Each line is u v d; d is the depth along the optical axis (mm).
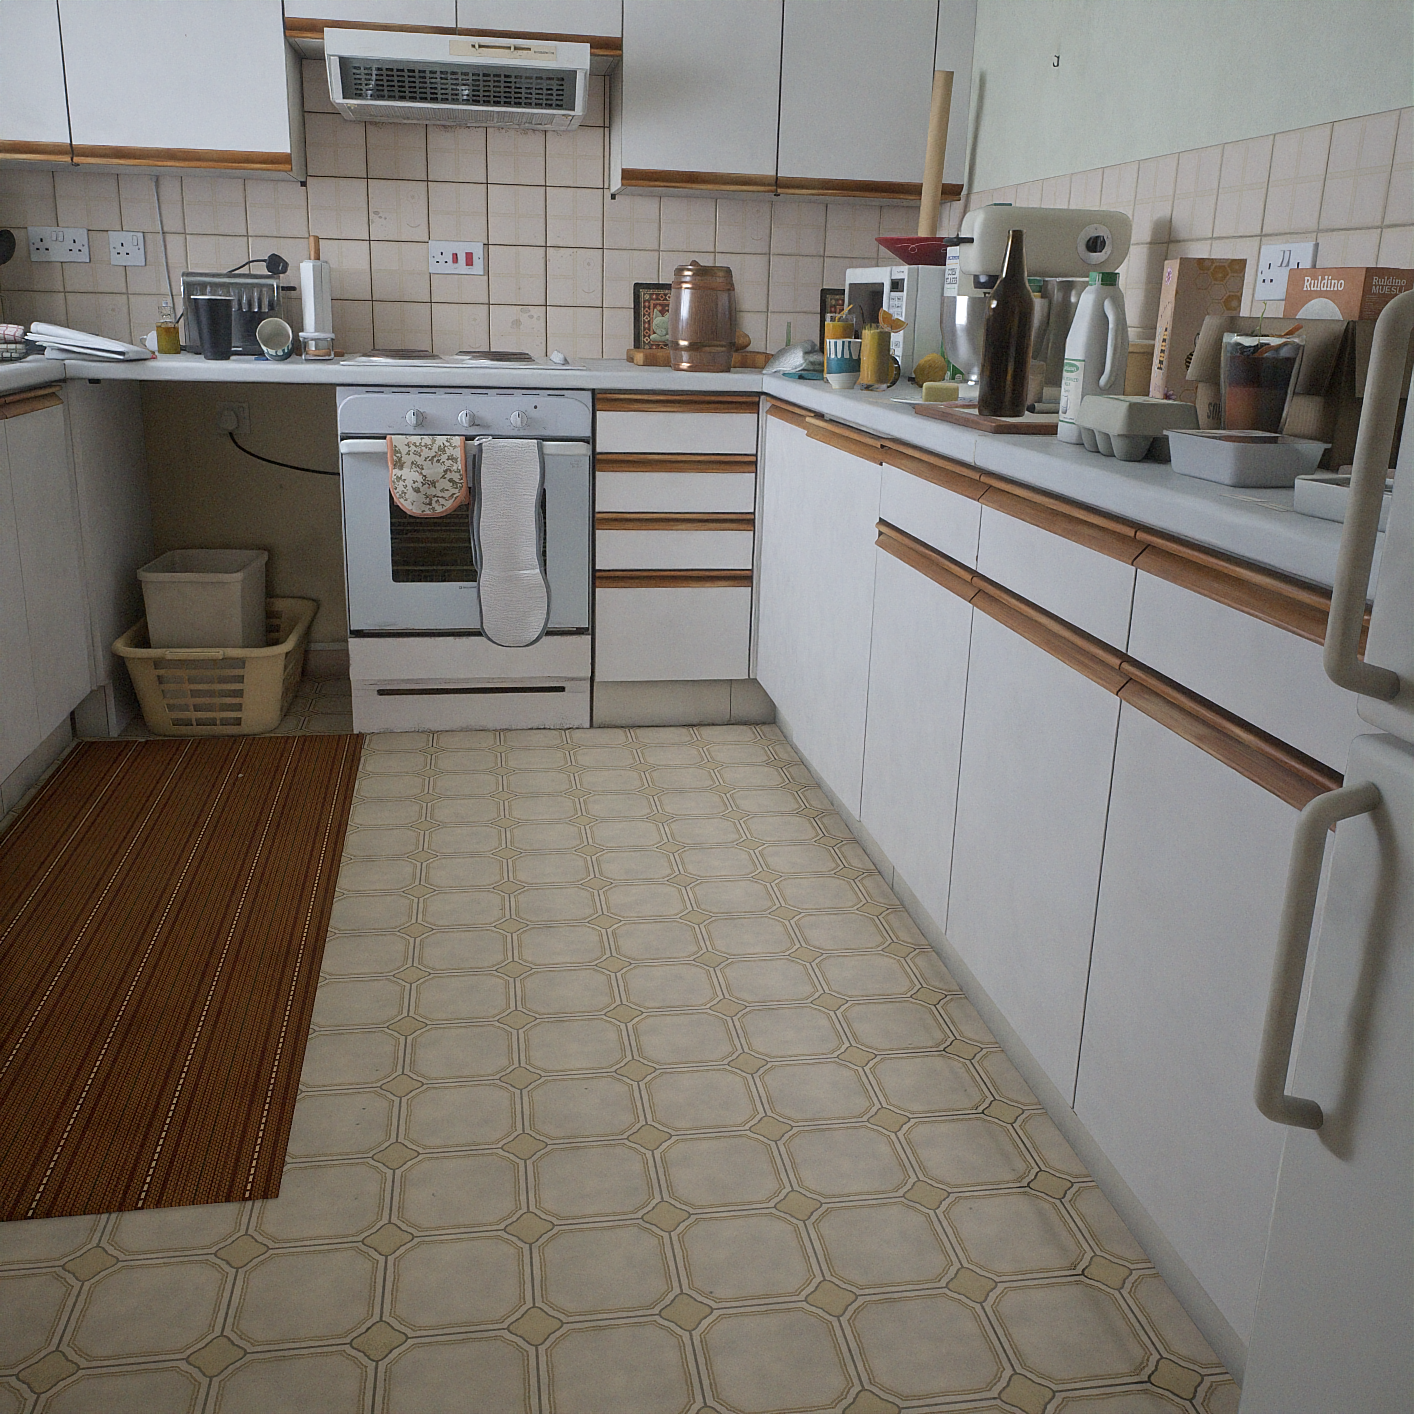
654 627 3476
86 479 3169
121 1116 1844
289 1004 2145
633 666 3496
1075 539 1631
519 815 2961
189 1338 1466
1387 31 1925
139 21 3180
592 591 3498
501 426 3264
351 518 3275
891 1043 2093
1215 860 1343
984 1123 1895
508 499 3264
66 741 3300
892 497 2364
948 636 2095
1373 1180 975
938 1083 1989
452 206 3687
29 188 3509
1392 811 947
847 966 2331
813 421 2820
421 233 3693
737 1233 1657
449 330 3775
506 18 3304
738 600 3492
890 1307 1542
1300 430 1665
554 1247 1623
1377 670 935
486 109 3269
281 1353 1449
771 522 3341
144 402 3704
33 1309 1501
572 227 3752
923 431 2141
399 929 2417
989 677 1930
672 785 3171
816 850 2820
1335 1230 1020
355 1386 1409
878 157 3538
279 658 3383
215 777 3121
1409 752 949
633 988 2236
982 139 3455
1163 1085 1455
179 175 3536
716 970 2304
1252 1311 1293
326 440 3810
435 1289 1549
